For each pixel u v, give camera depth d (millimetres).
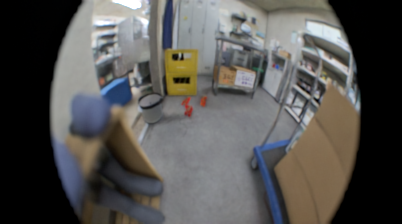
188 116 970
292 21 814
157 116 816
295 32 879
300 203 127
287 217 151
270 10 1311
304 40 692
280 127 953
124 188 244
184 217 320
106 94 642
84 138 61
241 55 1839
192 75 1174
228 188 470
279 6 890
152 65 985
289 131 899
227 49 2217
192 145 706
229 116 1036
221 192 451
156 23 701
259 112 1172
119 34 1569
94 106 79
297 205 137
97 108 85
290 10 690
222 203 398
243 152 684
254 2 1328
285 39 1267
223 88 1664
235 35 2038
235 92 1591
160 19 688
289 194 217
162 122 859
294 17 696
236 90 1673
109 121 118
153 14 622
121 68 2026
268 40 1907
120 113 171
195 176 523
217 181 507
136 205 228
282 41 1389
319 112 148
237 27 1786
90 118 68
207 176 530
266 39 1981
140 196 312
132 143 234
